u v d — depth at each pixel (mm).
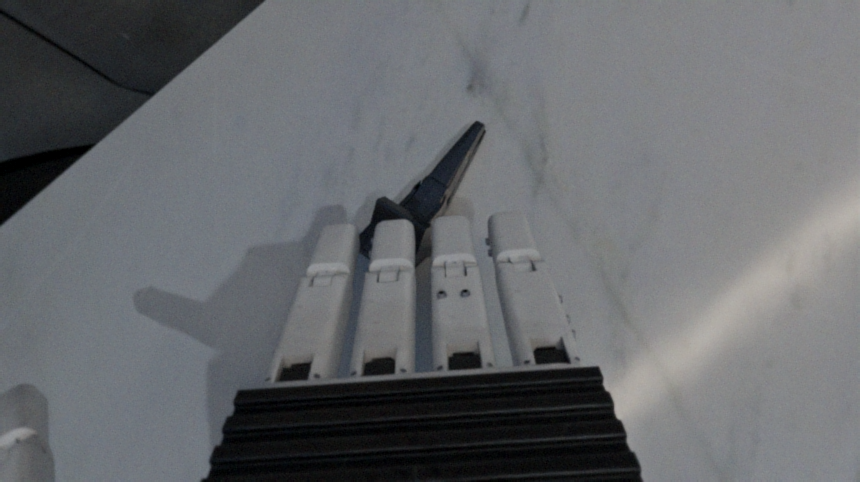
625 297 244
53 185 314
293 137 290
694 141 250
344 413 104
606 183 254
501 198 263
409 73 284
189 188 296
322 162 284
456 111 275
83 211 307
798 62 248
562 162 260
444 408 103
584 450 94
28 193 588
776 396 226
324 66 294
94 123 521
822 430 220
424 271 263
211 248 287
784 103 246
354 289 268
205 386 274
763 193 241
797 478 219
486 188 265
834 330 226
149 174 303
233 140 296
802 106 244
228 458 97
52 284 302
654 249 245
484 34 279
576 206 255
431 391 108
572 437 95
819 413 222
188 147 301
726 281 237
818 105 243
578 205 255
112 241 300
